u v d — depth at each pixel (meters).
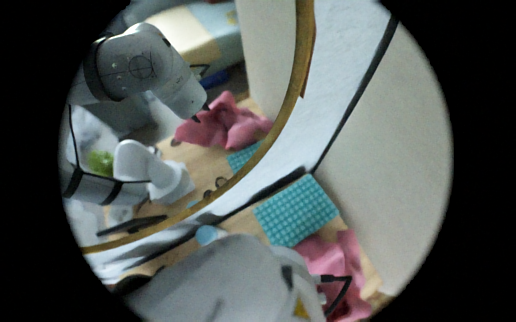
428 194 0.259
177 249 0.549
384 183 0.358
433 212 0.259
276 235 0.483
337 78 0.252
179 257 0.538
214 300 0.068
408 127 0.249
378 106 0.285
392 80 0.236
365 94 0.298
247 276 0.079
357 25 0.179
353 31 0.184
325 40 0.178
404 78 0.217
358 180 0.445
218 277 0.076
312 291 0.123
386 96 0.260
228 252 0.089
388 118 0.277
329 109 0.327
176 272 0.084
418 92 0.207
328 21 0.158
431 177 0.242
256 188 0.521
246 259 0.086
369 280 0.460
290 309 0.079
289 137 0.339
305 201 0.515
